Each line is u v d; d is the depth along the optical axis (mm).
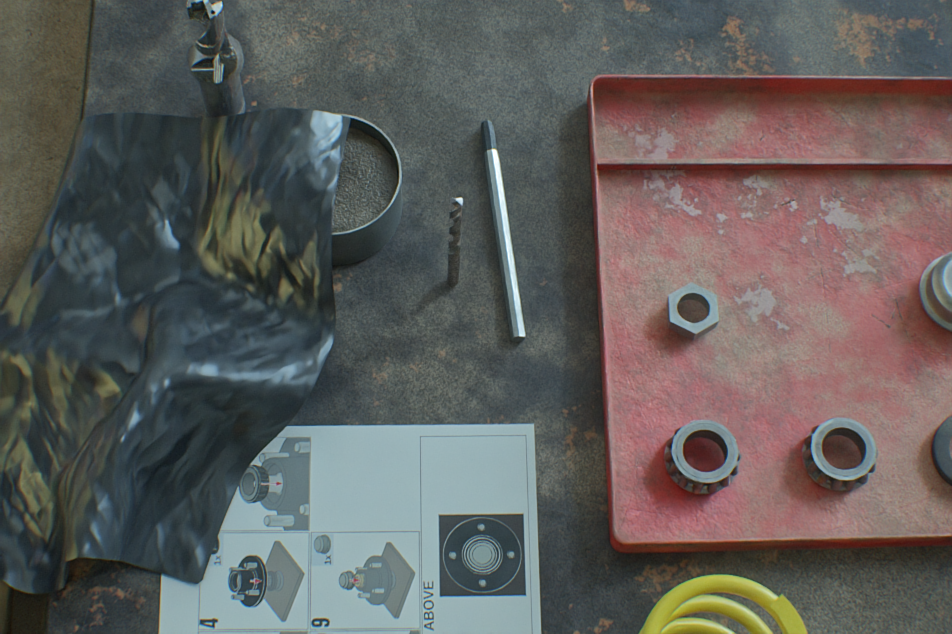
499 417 1009
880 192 1072
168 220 1046
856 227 1062
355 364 1020
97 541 911
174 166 1059
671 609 814
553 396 1015
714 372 1021
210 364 961
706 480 978
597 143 1080
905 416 1013
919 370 1025
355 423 1005
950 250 1058
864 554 981
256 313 1013
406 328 1030
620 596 968
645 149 1080
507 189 1068
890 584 975
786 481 996
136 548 964
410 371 1019
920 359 1028
